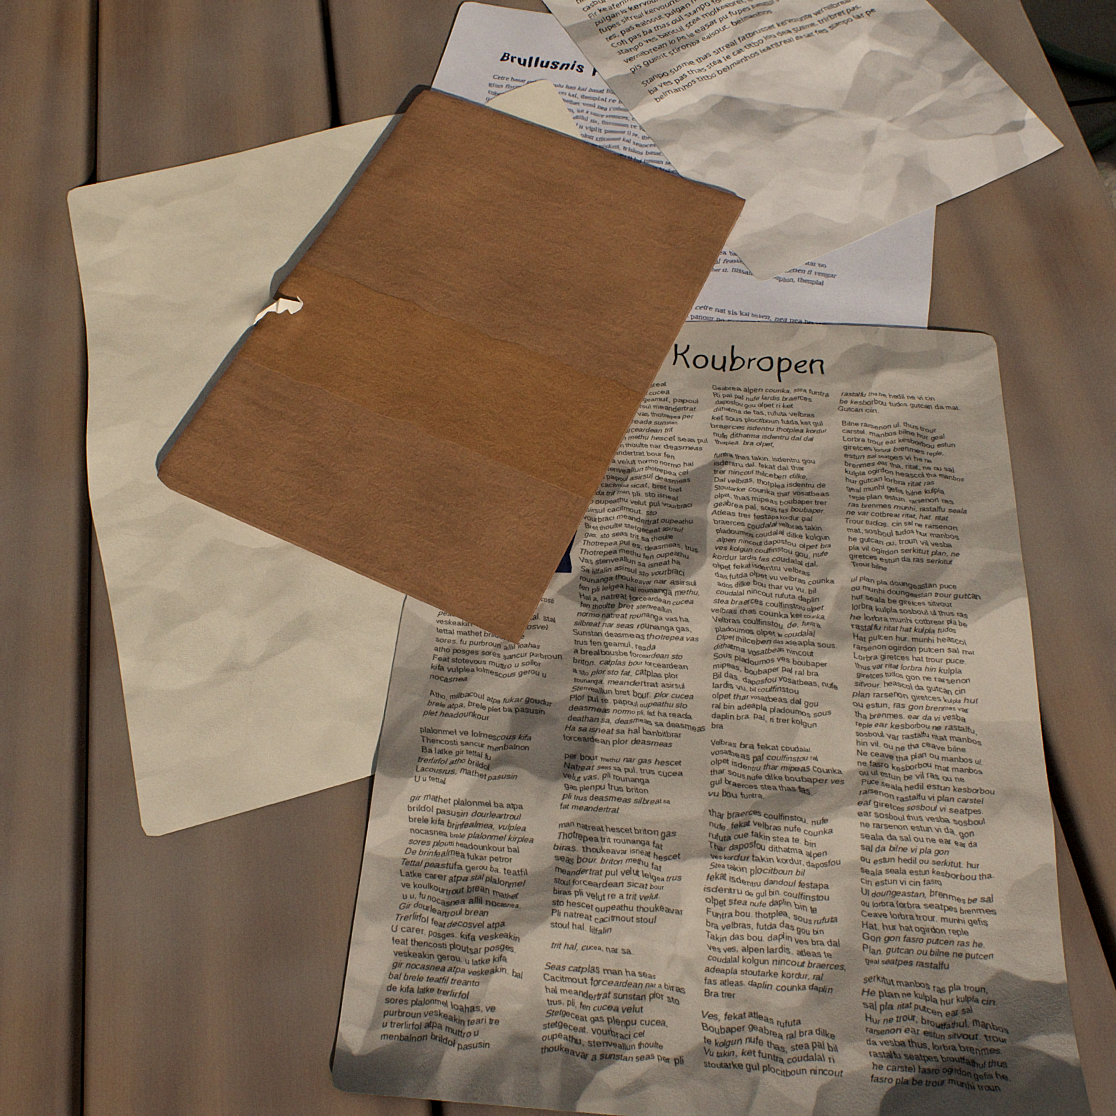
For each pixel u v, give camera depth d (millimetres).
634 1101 312
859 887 338
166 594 382
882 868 340
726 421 404
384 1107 317
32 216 450
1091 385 409
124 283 435
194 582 383
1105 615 373
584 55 480
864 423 403
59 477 402
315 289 426
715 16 484
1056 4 1261
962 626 371
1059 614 373
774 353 415
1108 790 349
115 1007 329
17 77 481
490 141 455
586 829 346
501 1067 318
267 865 345
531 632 373
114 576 385
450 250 433
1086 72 1207
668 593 377
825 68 471
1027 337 418
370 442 399
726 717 360
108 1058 324
